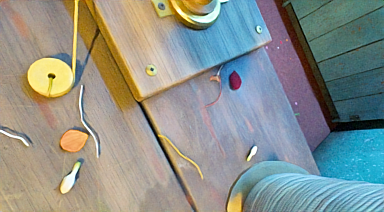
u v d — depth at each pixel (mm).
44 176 114
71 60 130
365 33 1135
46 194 114
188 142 159
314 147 1382
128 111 141
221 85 182
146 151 143
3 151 108
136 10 135
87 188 123
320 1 1239
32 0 125
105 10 126
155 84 134
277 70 1323
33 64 113
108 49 142
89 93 132
